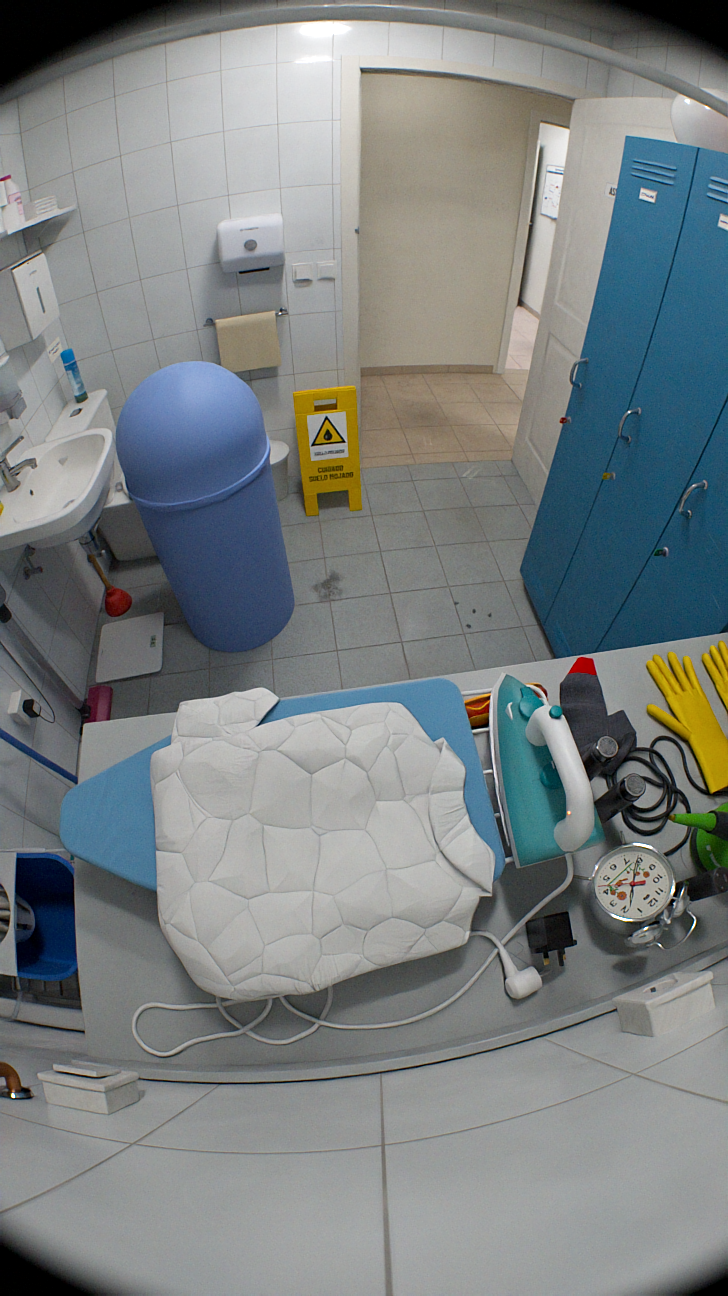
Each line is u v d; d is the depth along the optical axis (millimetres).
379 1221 136
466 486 2493
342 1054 505
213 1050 494
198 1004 524
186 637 1937
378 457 2614
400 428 2793
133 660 1843
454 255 2484
